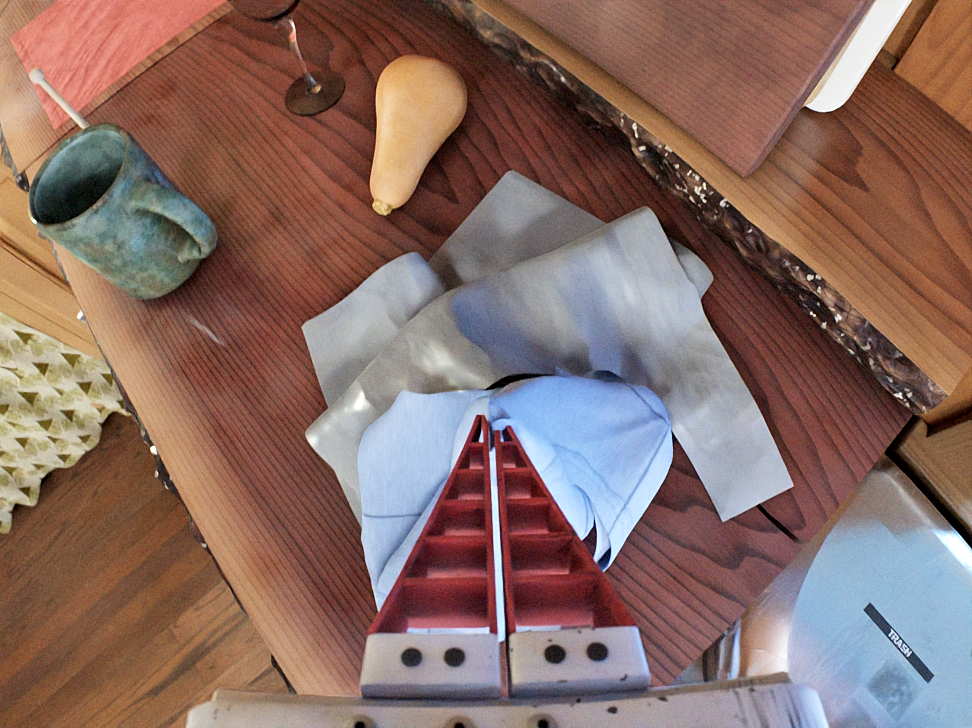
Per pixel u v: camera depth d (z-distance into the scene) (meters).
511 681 0.106
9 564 1.316
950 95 0.350
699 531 0.324
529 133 0.431
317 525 0.349
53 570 1.300
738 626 0.548
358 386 0.342
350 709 0.097
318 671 0.319
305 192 0.434
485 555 0.144
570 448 0.271
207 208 0.441
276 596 0.336
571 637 0.113
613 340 0.350
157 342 0.404
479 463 0.185
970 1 0.294
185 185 0.453
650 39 0.351
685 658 0.302
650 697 0.098
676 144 0.368
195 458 0.371
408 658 0.109
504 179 0.415
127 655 1.214
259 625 0.331
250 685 1.172
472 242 0.396
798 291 0.349
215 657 1.199
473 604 0.132
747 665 0.532
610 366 0.343
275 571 0.341
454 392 0.292
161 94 0.498
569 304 0.346
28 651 1.233
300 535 0.347
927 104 0.363
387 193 0.396
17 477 1.237
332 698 0.106
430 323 0.334
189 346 0.400
